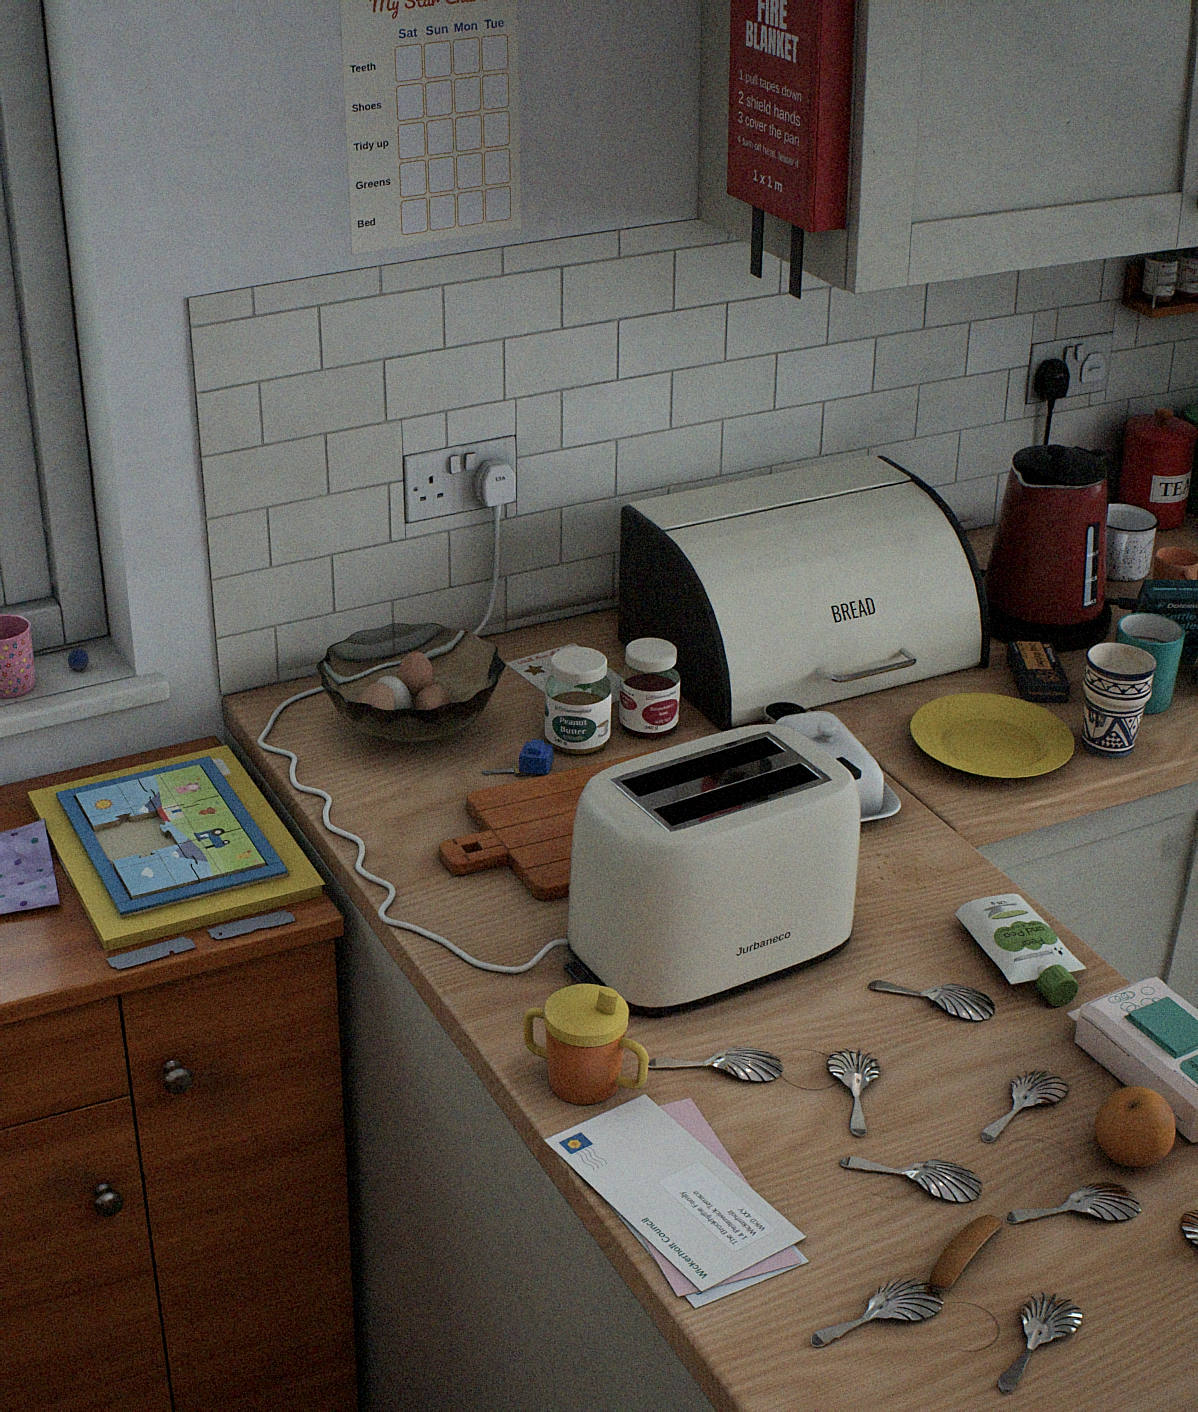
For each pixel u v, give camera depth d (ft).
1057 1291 5.163
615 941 6.202
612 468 8.230
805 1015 6.220
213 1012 7.123
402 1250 7.527
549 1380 6.280
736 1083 5.976
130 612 7.827
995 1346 5.025
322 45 6.958
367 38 6.994
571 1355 6.038
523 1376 6.516
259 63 6.916
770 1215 5.479
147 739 8.134
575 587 8.460
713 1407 5.109
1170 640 7.617
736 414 8.307
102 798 7.628
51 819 7.601
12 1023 6.849
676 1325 5.213
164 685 7.907
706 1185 5.599
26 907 7.158
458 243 7.521
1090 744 7.374
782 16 6.607
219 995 7.094
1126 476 8.963
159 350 7.333
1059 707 7.688
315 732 7.850
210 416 7.512
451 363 7.743
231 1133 7.432
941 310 8.400
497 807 7.216
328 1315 8.099
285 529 7.857
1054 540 7.877
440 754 7.658
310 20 6.897
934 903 6.664
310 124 7.093
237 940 6.966
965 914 6.478
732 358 8.164
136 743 8.126
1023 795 7.181
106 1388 7.877
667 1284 5.313
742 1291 5.269
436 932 6.711
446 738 7.753
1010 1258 5.281
